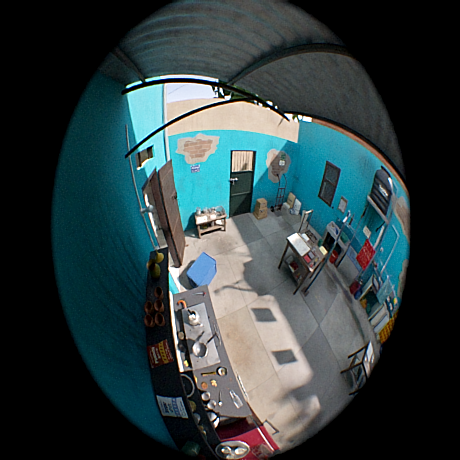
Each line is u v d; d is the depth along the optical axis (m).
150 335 0.465
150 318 0.522
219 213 3.312
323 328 1.476
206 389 0.633
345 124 0.355
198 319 1.017
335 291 1.983
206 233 3.424
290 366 1.170
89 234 0.195
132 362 0.222
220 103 0.659
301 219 4.070
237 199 3.758
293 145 3.519
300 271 2.263
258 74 0.432
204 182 3.023
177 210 2.479
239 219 3.947
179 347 0.912
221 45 0.237
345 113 0.258
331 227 2.758
